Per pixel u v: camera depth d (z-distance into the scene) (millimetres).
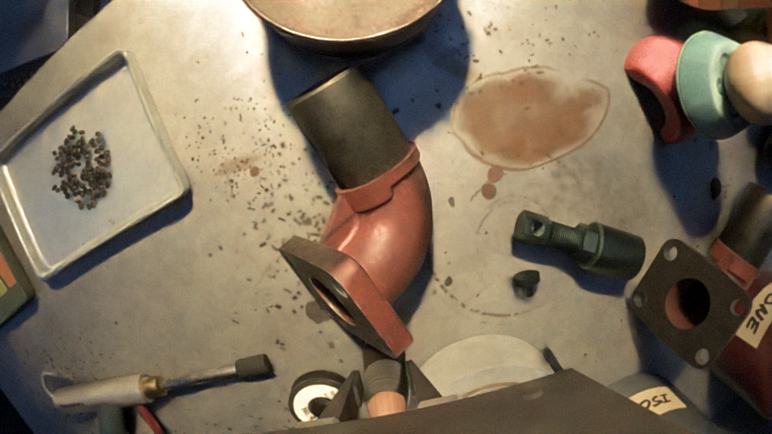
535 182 278
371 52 235
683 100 210
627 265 256
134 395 276
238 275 285
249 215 277
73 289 284
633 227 287
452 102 267
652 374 305
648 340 307
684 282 269
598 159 276
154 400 304
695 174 280
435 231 282
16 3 324
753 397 243
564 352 304
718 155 278
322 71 261
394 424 124
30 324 289
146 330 291
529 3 255
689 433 67
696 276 247
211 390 302
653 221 286
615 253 254
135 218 259
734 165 280
